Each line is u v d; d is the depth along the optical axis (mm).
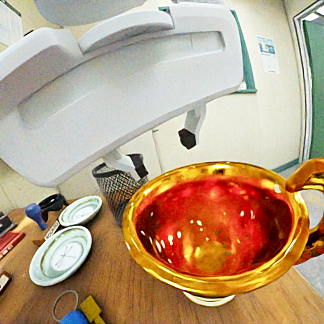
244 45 832
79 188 575
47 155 56
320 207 620
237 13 721
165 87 70
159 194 85
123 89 60
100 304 69
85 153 68
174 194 94
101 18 57
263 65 910
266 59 890
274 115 1085
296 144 1244
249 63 892
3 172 274
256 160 1212
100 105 58
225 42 66
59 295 71
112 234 162
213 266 77
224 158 1152
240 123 1069
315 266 333
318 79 838
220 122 1046
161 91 70
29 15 313
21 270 89
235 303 57
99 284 89
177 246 91
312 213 619
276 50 861
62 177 67
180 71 68
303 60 817
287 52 869
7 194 274
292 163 1310
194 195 100
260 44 836
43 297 65
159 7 669
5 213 248
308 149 1150
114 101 61
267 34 799
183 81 72
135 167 106
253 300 54
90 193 590
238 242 81
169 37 54
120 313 63
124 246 139
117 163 92
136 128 76
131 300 74
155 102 72
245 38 815
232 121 1055
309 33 658
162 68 62
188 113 111
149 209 73
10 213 254
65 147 60
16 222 204
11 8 213
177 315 59
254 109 1042
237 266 67
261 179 63
